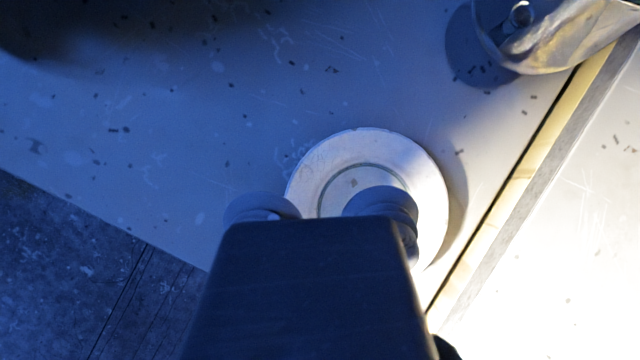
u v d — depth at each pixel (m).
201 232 0.300
